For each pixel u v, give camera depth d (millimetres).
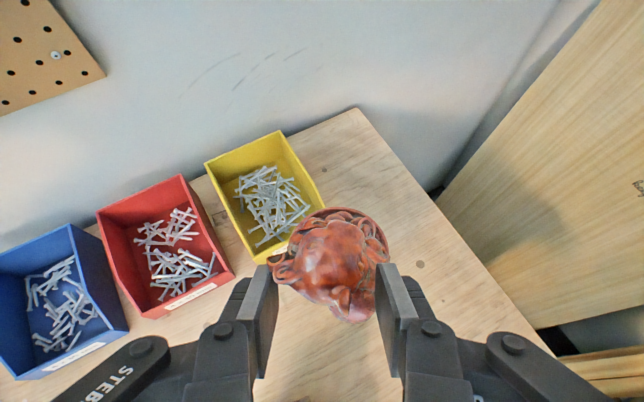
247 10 390
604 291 825
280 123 589
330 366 444
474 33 656
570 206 818
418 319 92
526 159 873
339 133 608
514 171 919
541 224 909
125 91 396
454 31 618
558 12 729
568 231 848
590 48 656
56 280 486
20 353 428
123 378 73
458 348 88
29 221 485
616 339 1011
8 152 385
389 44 560
